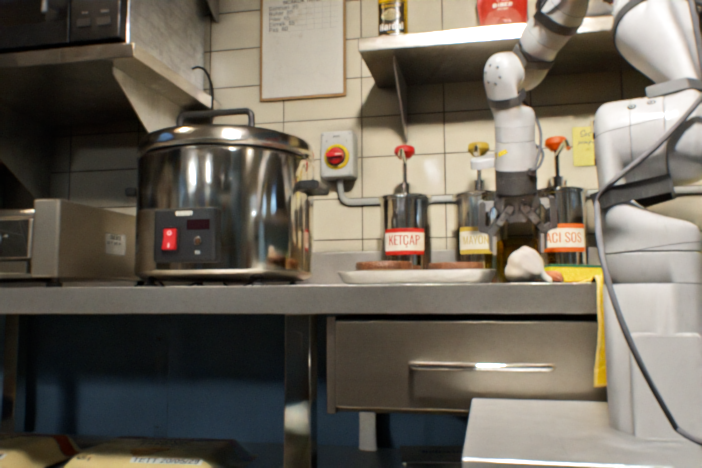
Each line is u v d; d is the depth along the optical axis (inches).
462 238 52.94
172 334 64.49
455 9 61.39
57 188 68.50
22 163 64.67
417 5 62.20
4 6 52.94
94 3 50.84
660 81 27.72
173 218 41.67
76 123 68.38
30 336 67.75
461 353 34.33
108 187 67.26
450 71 57.69
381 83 60.85
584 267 43.70
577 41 51.01
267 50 64.70
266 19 65.03
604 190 24.85
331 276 60.79
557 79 58.83
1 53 53.34
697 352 23.33
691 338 23.41
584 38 50.42
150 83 55.70
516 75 42.78
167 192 42.69
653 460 20.15
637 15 28.53
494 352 33.98
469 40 51.04
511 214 46.62
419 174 60.64
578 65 56.35
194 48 63.07
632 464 19.69
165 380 64.11
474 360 34.15
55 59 50.92
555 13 39.15
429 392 34.48
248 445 59.08
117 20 50.27
